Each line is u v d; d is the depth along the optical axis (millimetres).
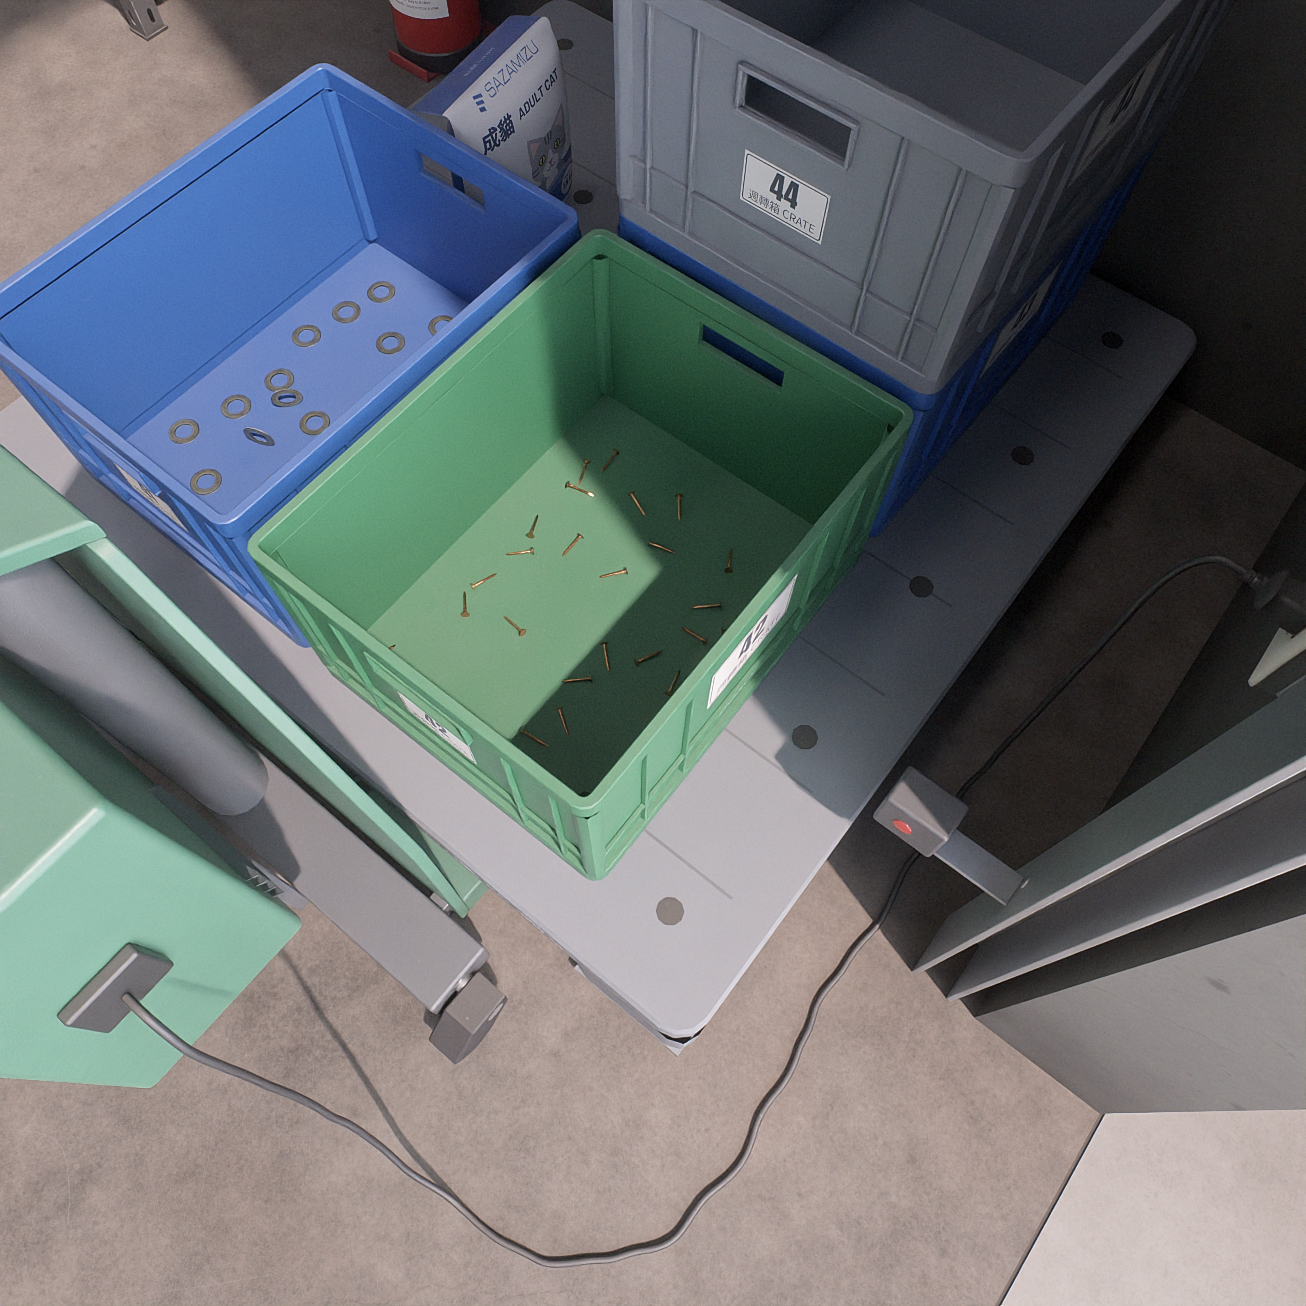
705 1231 999
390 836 827
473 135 1147
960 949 947
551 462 1190
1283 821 560
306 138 1156
